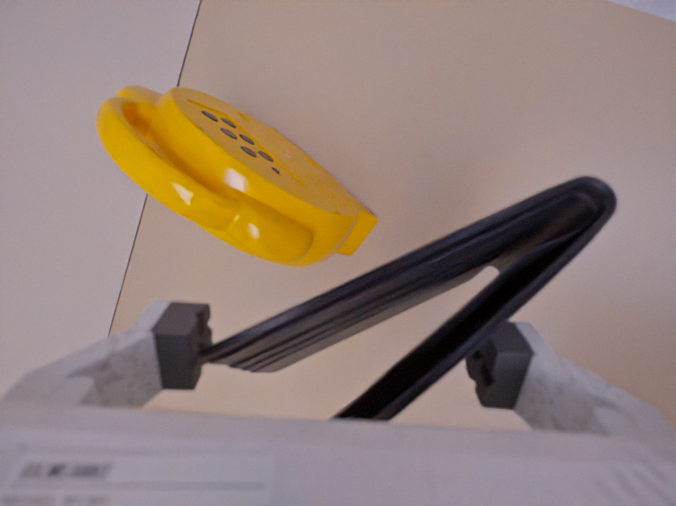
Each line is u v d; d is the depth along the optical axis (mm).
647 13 280
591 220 104
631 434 74
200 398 495
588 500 53
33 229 413
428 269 114
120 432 58
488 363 101
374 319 152
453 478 55
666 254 285
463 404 355
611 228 298
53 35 352
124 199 485
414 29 350
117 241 505
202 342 108
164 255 504
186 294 492
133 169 215
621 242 296
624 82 289
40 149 384
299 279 420
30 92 357
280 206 251
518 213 104
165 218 499
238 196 237
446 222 350
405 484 53
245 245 236
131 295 537
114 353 86
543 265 111
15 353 459
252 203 239
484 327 95
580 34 298
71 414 61
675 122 278
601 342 306
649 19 280
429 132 351
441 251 106
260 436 59
